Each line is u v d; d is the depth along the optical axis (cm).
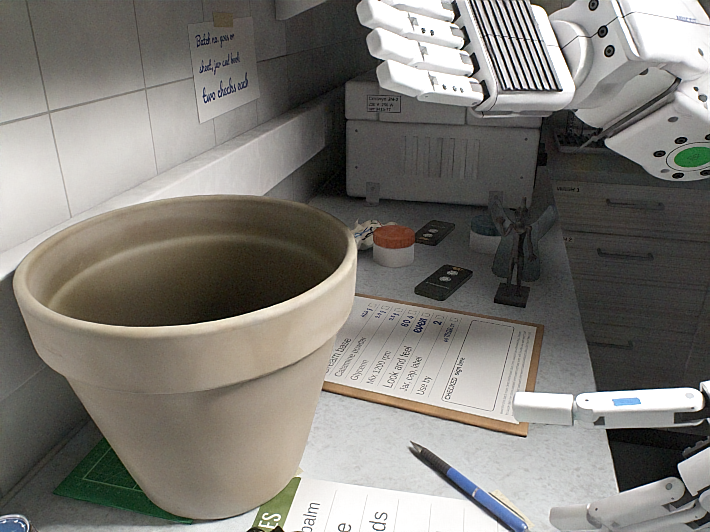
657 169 49.8
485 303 81.2
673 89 42.1
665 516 31.2
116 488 49.8
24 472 50.7
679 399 26.5
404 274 89.9
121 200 57.8
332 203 121.5
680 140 45.9
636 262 153.7
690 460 29.6
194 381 34.9
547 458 53.5
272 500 49.0
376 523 46.8
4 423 48.0
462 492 49.8
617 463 176.4
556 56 40.3
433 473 51.8
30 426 50.9
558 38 41.4
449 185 116.3
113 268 51.0
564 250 98.5
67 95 51.5
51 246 44.7
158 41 64.3
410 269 91.5
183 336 33.2
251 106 90.2
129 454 41.9
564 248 99.4
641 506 30.5
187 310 56.2
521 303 79.7
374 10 31.7
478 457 53.7
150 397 36.3
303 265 53.2
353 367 66.0
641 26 38.6
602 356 167.0
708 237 146.8
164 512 47.4
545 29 40.6
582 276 158.8
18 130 46.5
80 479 50.7
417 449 53.7
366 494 49.6
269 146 88.8
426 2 35.9
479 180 114.5
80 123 53.5
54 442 54.1
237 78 84.2
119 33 57.6
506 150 110.9
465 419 57.8
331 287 38.6
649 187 145.4
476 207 119.2
